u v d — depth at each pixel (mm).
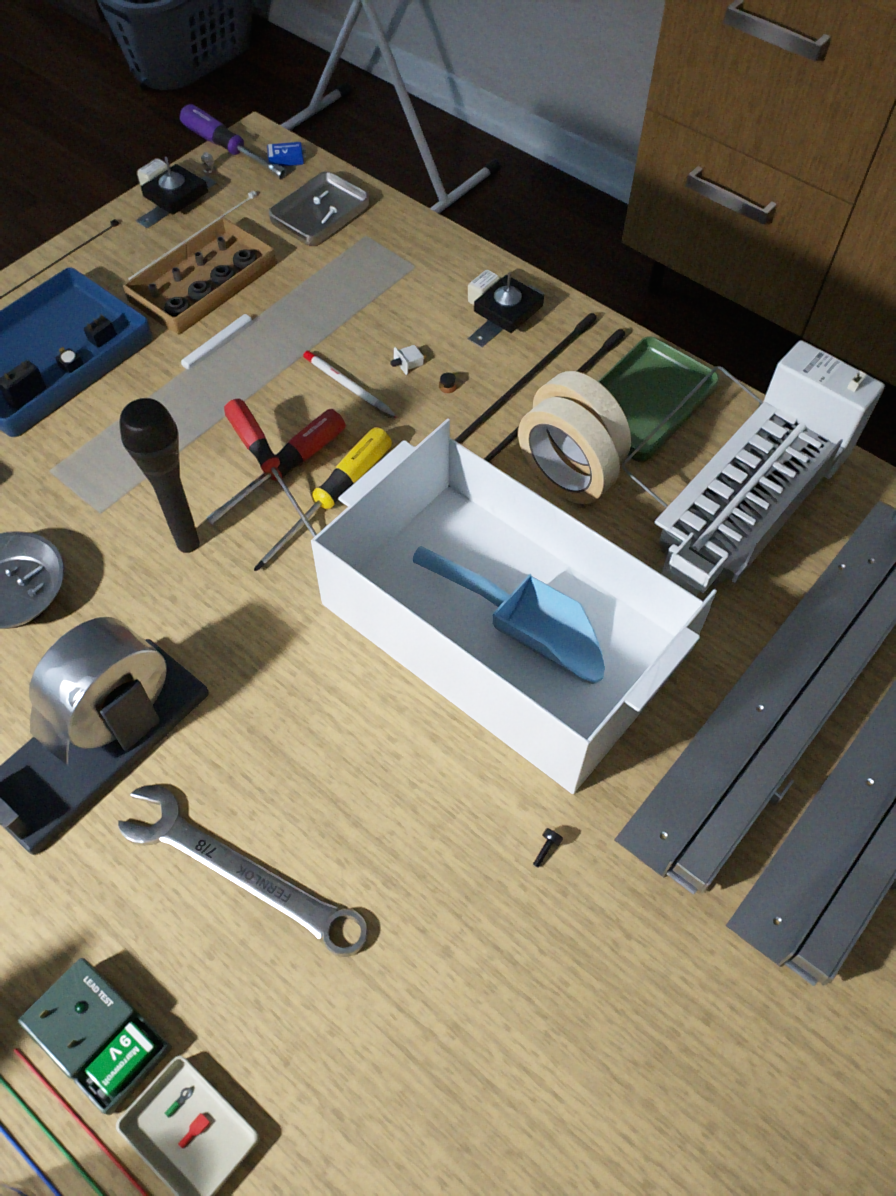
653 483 1081
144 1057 761
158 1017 800
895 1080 780
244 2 2778
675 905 848
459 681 898
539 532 1015
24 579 996
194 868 862
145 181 1298
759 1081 779
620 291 2397
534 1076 780
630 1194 739
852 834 879
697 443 1110
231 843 874
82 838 875
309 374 1160
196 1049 788
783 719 901
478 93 2662
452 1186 741
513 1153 752
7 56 2885
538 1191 740
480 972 819
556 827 883
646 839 875
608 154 2520
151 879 857
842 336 2056
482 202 2563
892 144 1738
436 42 2661
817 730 892
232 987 812
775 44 1719
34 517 1053
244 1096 771
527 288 1196
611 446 990
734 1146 756
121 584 1010
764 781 870
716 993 812
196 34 2719
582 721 931
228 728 930
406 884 856
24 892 851
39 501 1063
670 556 986
